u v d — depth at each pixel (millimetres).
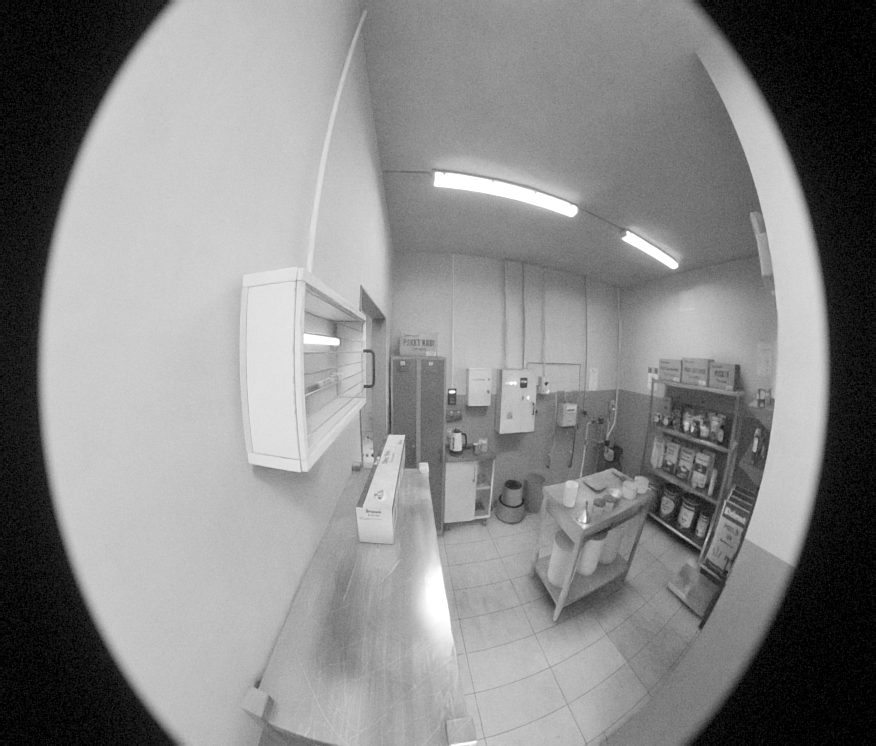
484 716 697
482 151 1139
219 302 194
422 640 255
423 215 1932
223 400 207
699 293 1575
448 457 2537
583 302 3045
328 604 293
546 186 1350
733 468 977
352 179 708
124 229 51
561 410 2958
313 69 270
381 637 254
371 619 283
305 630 232
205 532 144
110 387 53
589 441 3196
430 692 176
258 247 262
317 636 229
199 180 123
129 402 73
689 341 1805
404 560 425
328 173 487
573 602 1394
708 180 542
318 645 216
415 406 2400
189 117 78
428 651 238
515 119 865
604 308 3099
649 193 992
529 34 420
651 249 1567
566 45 408
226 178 164
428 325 2828
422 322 2818
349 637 243
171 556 89
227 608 140
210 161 130
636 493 1326
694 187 677
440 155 1201
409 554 442
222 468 194
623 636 885
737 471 923
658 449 2011
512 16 367
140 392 86
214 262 176
